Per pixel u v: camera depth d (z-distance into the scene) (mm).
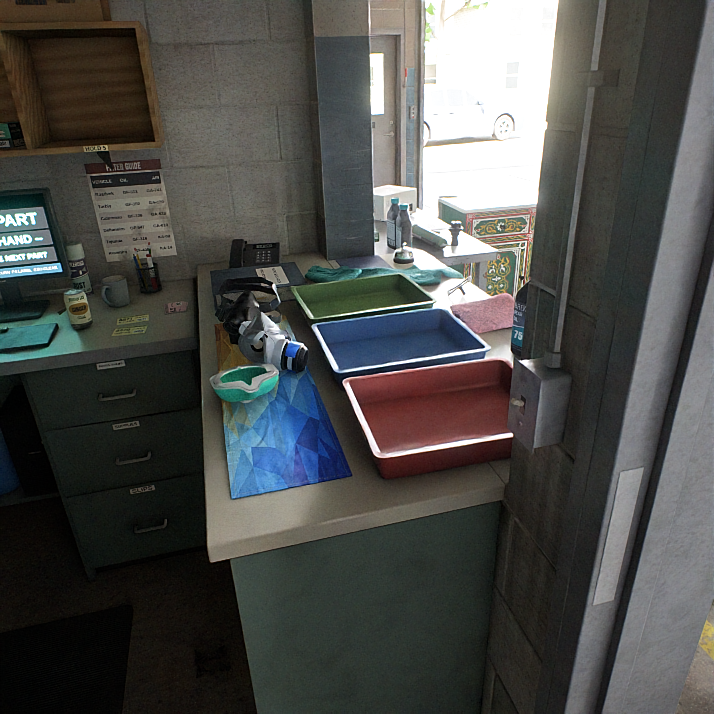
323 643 1012
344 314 1534
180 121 2029
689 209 530
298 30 2004
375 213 3222
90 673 1720
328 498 945
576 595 770
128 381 1753
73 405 1740
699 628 848
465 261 2581
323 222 2185
